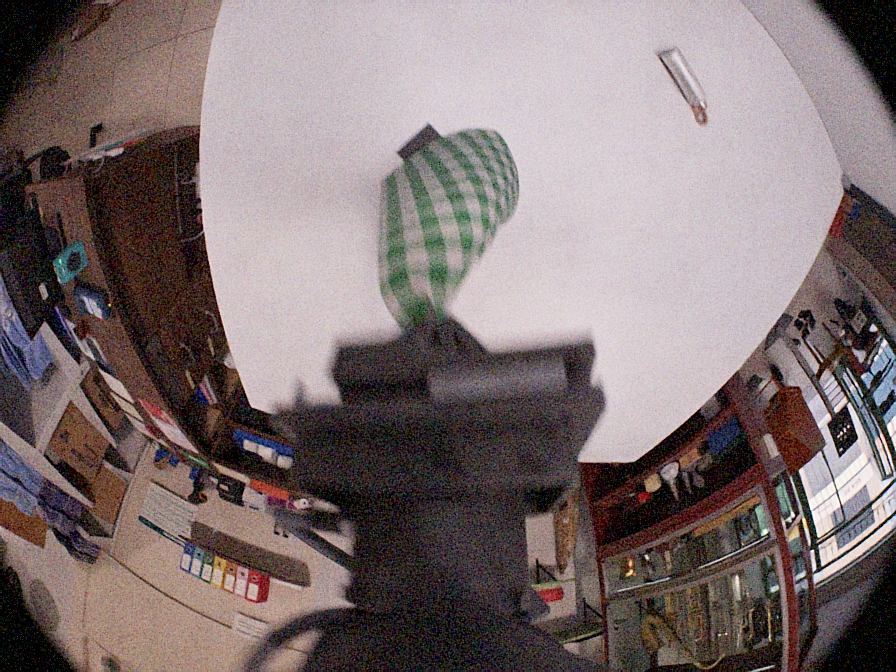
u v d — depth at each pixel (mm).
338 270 436
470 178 219
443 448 75
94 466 688
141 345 618
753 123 196
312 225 385
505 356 87
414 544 61
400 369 91
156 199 542
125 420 1226
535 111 278
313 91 257
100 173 269
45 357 410
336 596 1166
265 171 323
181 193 829
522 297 462
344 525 92
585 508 2035
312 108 272
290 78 239
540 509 108
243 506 1253
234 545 1144
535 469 67
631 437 787
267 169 321
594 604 1388
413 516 66
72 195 222
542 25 196
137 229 503
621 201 344
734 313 454
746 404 886
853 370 1043
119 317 481
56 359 478
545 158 318
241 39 179
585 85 244
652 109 245
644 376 589
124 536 736
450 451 74
